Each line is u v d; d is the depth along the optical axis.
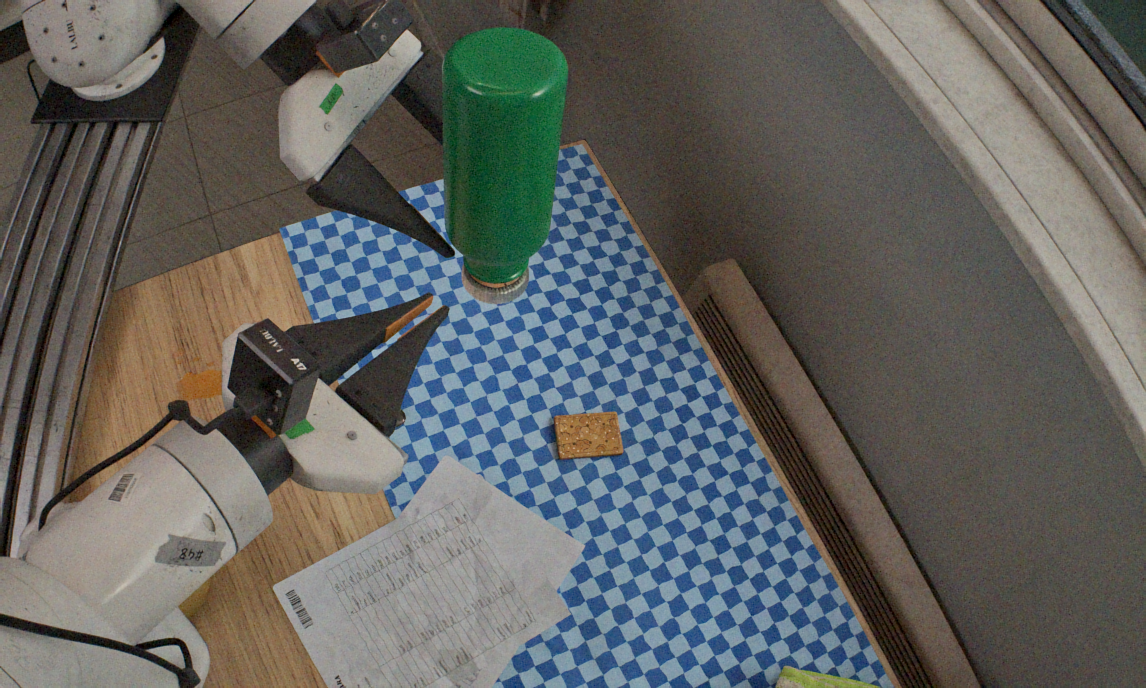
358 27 0.449
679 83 1.063
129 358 0.735
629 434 0.789
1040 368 0.680
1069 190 0.656
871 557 0.907
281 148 0.501
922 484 0.888
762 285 1.056
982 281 0.716
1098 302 0.601
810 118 0.859
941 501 0.865
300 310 0.790
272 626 0.653
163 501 0.379
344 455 0.457
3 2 1.650
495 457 0.757
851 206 0.850
